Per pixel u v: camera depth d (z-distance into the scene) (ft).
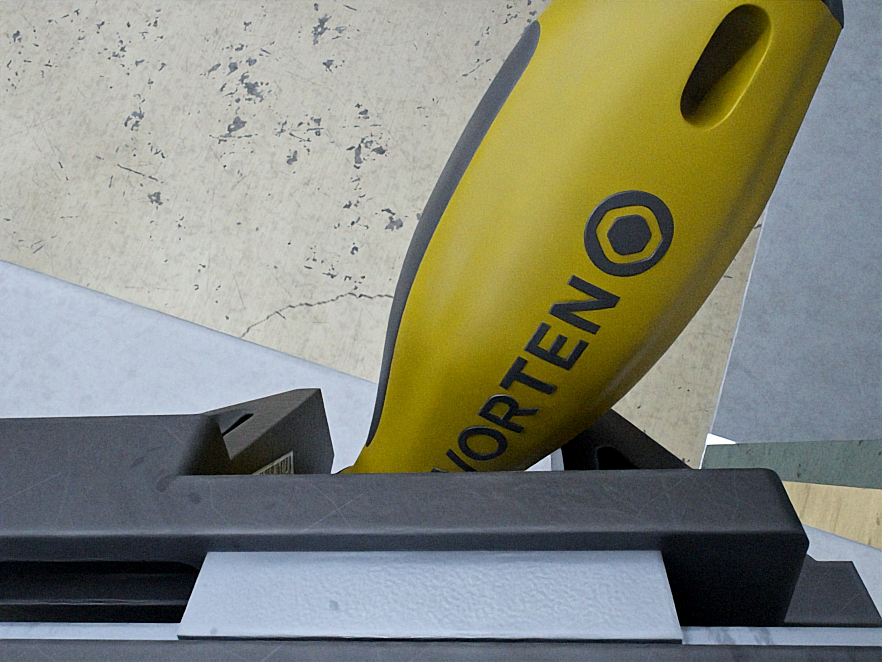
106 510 0.215
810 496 2.574
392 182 4.042
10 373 0.847
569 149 0.245
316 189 4.038
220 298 3.924
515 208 0.258
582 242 0.252
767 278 3.903
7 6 4.274
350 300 3.915
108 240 3.993
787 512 0.195
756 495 0.200
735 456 3.331
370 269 3.947
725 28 0.267
